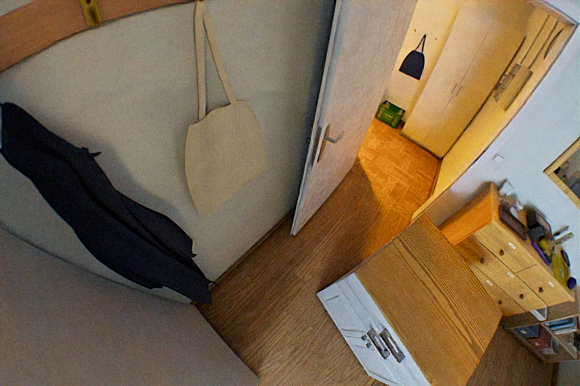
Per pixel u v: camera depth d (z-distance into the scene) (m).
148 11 0.250
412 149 2.593
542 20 0.613
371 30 0.593
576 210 0.550
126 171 0.421
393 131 2.827
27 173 0.183
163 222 0.500
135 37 0.265
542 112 0.569
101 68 0.252
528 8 0.805
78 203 0.298
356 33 0.528
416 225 0.919
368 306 0.761
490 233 0.854
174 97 0.417
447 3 1.448
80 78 0.231
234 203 0.946
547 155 0.633
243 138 0.639
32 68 0.153
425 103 2.192
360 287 0.773
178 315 0.865
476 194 1.155
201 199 0.652
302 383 1.014
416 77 2.339
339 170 1.623
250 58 0.510
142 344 0.428
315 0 0.513
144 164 0.455
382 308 0.676
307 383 1.015
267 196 1.198
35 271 0.233
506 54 1.137
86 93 0.254
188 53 0.371
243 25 0.420
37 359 0.128
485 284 1.014
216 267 1.233
